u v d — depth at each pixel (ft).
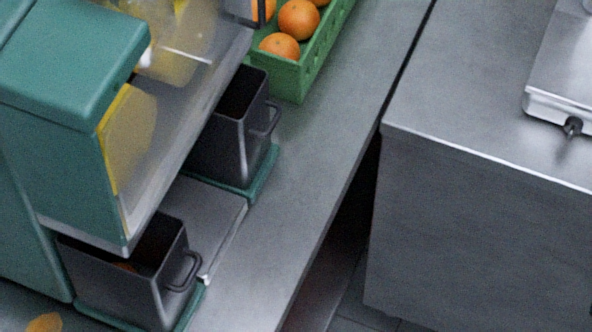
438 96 6.293
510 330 7.694
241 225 5.819
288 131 6.154
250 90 5.591
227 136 5.381
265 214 5.857
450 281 7.458
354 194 8.532
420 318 8.115
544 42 6.150
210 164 5.686
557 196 6.132
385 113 6.226
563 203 6.163
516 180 6.170
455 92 6.309
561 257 6.636
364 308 8.781
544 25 6.596
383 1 6.693
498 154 6.072
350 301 8.815
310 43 6.002
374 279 7.894
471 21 6.608
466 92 6.309
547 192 6.140
